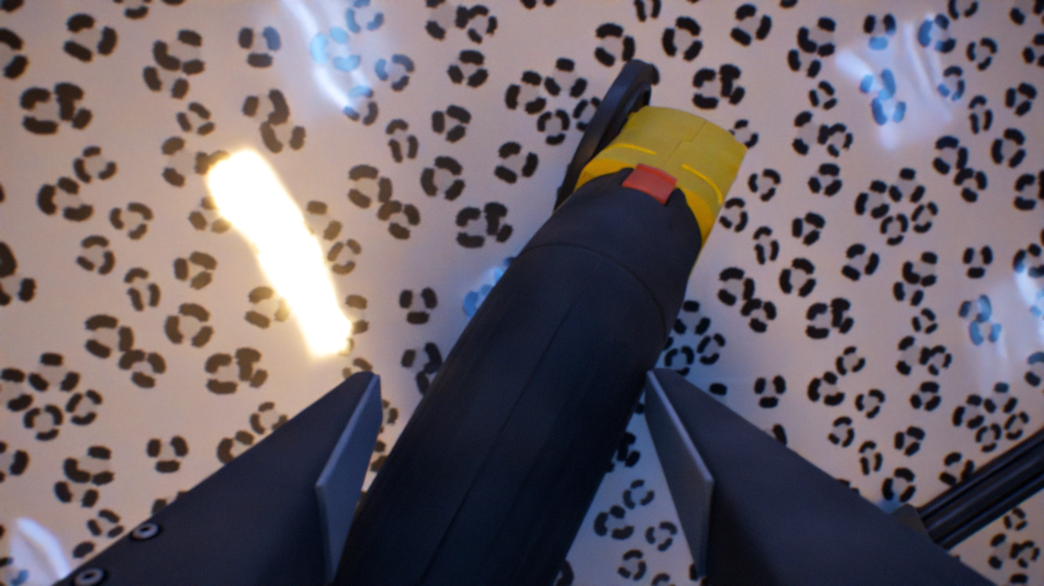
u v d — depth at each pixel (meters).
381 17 0.358
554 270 0.144
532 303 0.139
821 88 0.400
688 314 0.405
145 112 0.347
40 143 0.341
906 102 0.410
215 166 0.355
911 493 0.444
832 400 0.427
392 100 0.364
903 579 0.077
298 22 0.352
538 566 0.125
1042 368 0.447
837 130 0.405
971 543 0.456
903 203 0.418
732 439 0.112
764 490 0.096
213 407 0.370
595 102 0.381
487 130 0.374
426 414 0.133
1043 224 0.434
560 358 0.132
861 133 0.408
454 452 0.125
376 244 0.372
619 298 0.142
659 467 0.415
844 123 0.405
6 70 0.335
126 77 0.343
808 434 0.427
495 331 0.137
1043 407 0.451
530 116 0.376
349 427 0.120
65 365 0.356
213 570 0.080
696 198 0.180
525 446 0.125
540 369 0.130
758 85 0.394
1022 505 0.458
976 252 0.429
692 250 0.173
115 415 0.363
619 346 0.138
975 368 0.440
